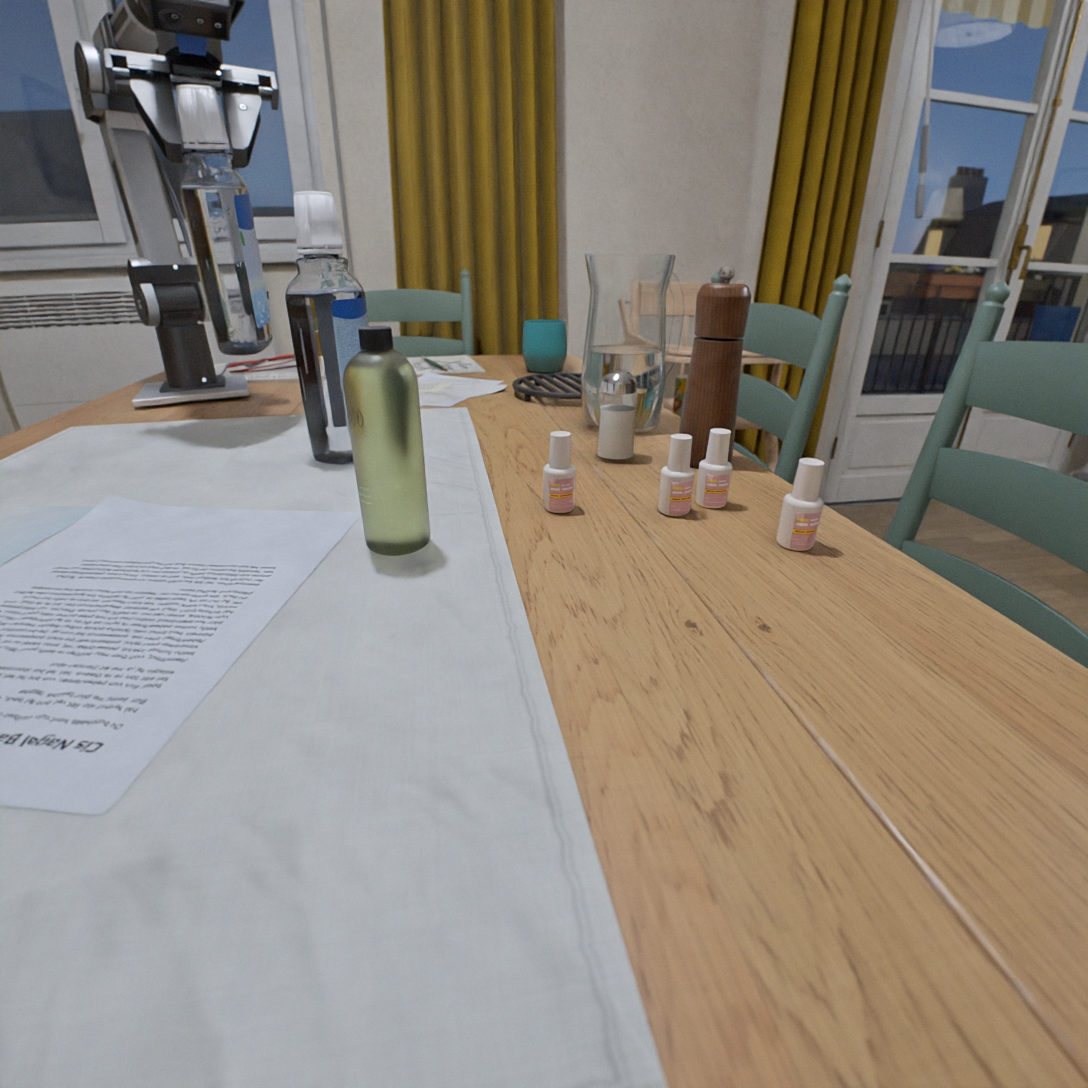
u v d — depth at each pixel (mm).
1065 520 515
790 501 380
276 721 240
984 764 219
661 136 1726
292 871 179
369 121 1577
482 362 1157
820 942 160
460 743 230
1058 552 524
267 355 1714
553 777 215
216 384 851
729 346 499
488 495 480
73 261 1553
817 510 375
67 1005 141
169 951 155
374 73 1530
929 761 221
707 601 331
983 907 167
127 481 511
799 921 166
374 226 1696
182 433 662
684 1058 135
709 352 504
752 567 368
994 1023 139
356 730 236
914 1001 145
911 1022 141
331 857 184
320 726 238
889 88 1772
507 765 220
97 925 161
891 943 159
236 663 275
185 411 770
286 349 1799
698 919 167
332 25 1465
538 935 162
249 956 155
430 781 212
